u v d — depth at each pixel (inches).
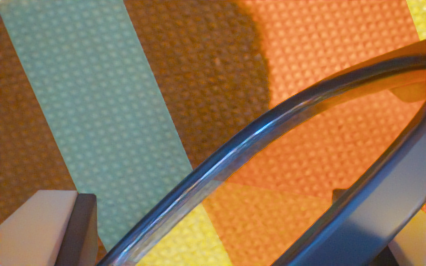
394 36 4.81
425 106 2.98
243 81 4.74
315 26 4.75
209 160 4.66
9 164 4.66
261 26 4.72
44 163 4.68
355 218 2.83
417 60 3.49
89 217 3.60
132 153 4.73
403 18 4.80
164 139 4.74
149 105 4.70
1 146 4.64
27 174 4.68
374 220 2.84
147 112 4.71
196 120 4.74
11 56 4.59
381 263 3.18
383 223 2.85
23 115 4.63
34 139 4.66
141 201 4.76
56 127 4.66
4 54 4.58
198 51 4.70
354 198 2.84
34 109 4.64
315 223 2.88
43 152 4.67
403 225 2.87
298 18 4.73
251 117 4.77
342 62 4.79
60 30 4.60
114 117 4.69
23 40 4.58
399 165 2.86
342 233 2.82
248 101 4.76
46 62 4.61
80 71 4.64
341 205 2.84
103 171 4.72
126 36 4.64
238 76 4.74
